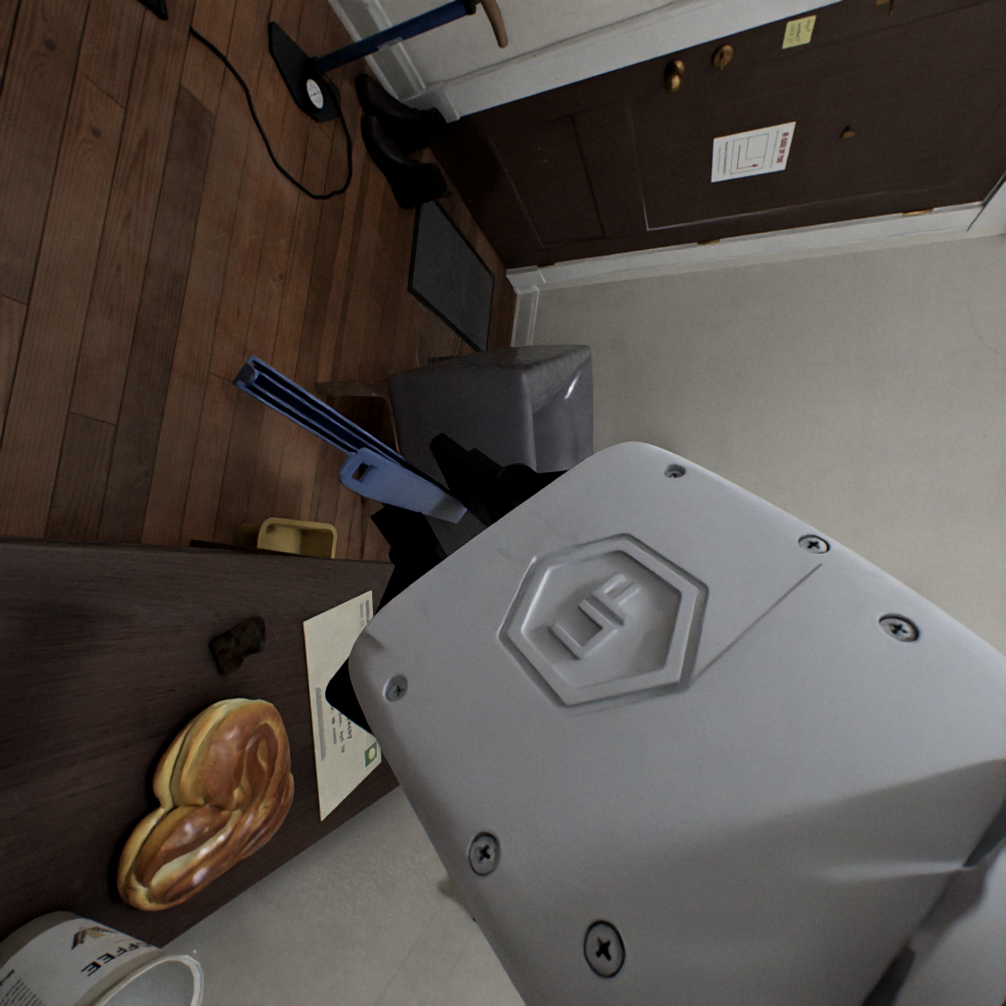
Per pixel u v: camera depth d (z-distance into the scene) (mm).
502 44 1191
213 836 362
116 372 969
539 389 1284
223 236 1147
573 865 66
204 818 348
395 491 125
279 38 1222
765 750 68
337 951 439
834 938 54
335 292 1490
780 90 1492
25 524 861
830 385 2110
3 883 279
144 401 1021
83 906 319
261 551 1036
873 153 1661
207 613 380
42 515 882
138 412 1013
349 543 1653
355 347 1593
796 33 1325
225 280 1161
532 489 145
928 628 75
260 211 1230
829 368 2119
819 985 52
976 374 1908
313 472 1474
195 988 287
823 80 1447
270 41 1206
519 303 2772
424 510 155
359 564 544
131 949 272
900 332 2027
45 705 290
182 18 1022
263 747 387
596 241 2282
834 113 1541
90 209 906
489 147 1830
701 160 1778
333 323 1494
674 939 58
